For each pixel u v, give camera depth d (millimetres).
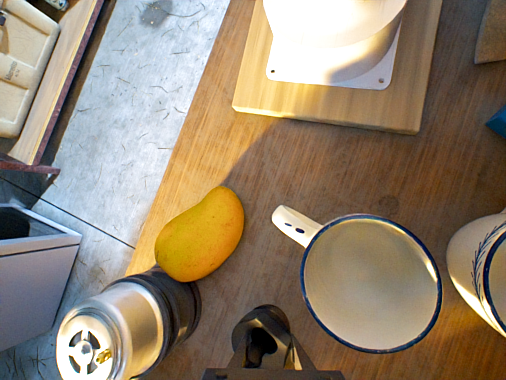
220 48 373
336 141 316
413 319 199
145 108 1367
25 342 1370
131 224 1299
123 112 1400
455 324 263
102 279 1301
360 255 286
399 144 297
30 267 1145
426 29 289
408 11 297
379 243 278
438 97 293
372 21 230
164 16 1413
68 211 1408
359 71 285
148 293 273
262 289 315
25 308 1172
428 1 292
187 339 331
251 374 152
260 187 332
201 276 293
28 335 1219
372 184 299
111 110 1422
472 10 296
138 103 1382
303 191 318
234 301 322
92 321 232
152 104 1359
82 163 1426
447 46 298
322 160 317
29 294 1172
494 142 274
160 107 1344
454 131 285
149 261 358
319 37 241
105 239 1326
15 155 1326
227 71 366
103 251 1320
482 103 282
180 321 309
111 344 224
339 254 290
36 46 1274
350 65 267
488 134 277
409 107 283
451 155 283
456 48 295
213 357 320
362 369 278
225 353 317
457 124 285
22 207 1472
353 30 234
